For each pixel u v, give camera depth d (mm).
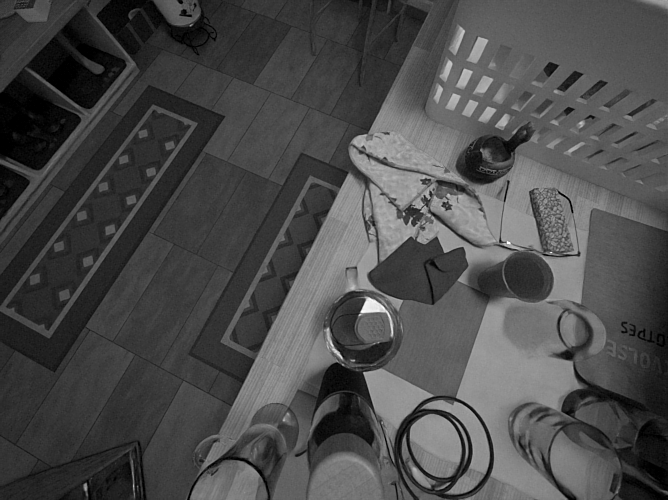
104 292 1365
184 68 1734
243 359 1292
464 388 372
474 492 337
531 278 356
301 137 1614
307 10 1874
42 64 1558
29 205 1476
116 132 1599
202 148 1583
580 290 408
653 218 439
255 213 1489
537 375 376
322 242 422
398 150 425
